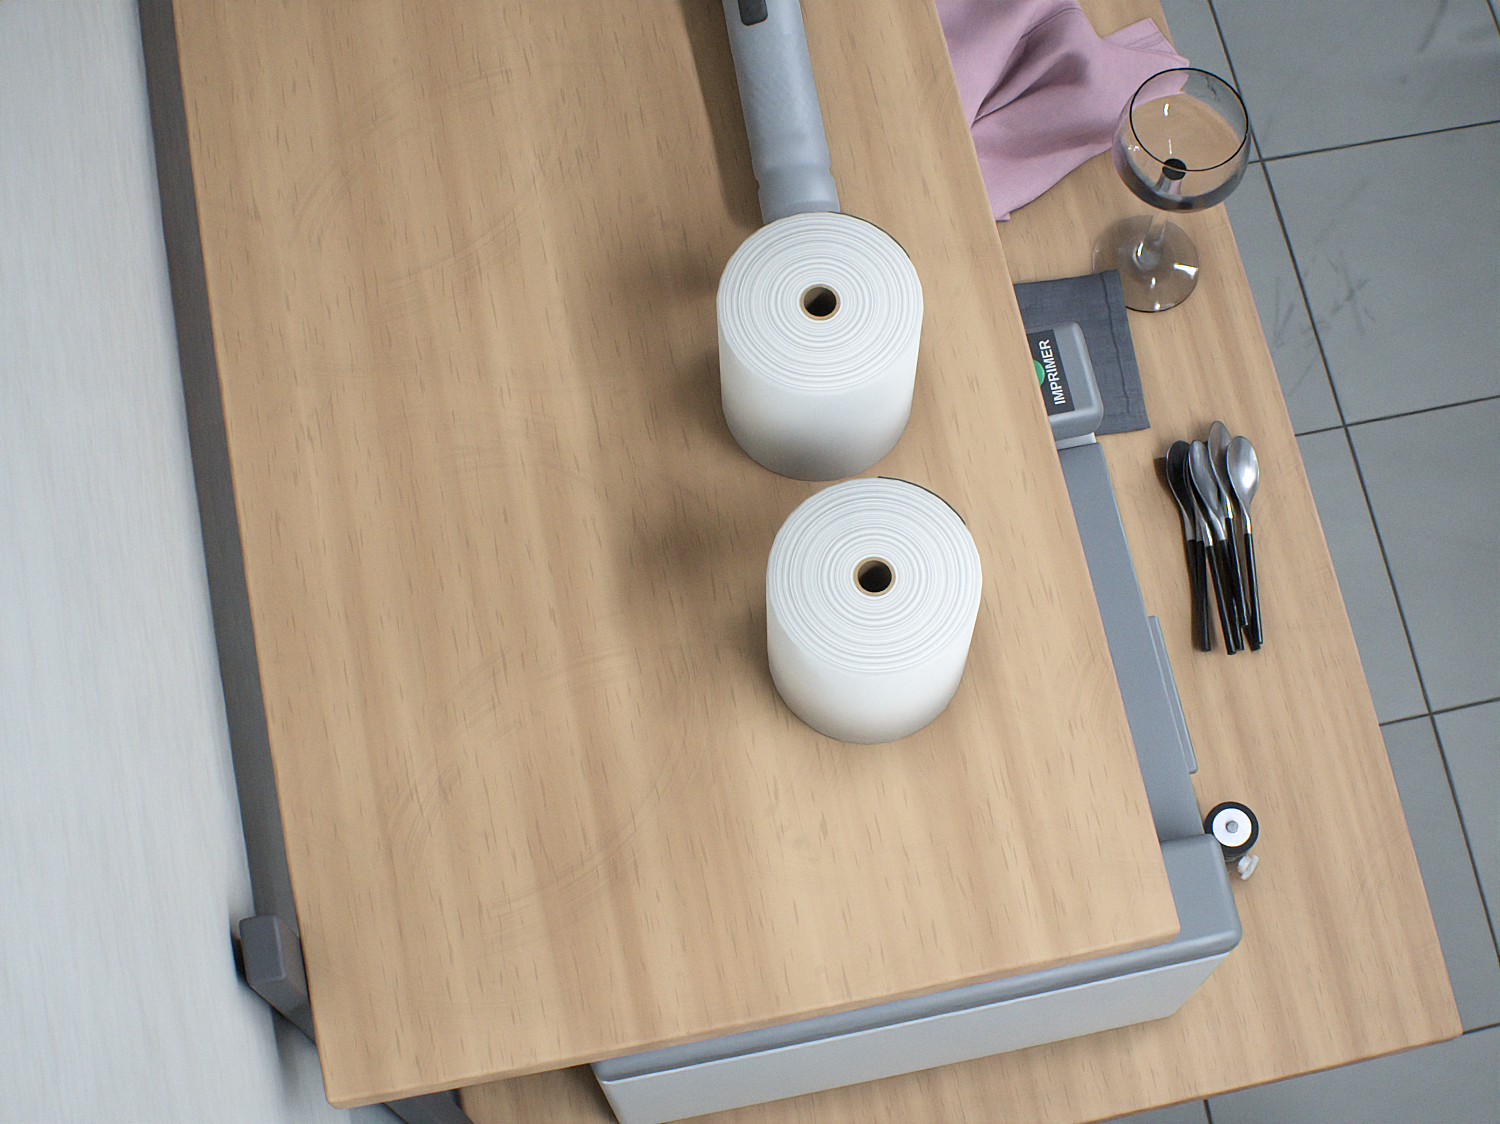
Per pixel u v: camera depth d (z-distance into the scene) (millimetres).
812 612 830
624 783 893
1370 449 2425
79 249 803
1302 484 1597
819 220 879
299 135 982
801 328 865
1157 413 1614
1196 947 1261
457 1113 1296
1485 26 2591
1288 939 1497
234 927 851
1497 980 2248
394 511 928
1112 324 1629
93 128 870
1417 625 2364
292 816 889
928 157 978
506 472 933
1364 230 2507
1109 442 1607
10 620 615
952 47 1660
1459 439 2429
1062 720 900
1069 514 927
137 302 900
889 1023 1262
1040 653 909
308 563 921
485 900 879
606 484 931
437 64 993
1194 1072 1470
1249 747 1538
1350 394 2445
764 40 958
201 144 981
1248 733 1541
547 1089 1468
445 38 997
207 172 977
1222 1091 1468
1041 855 883
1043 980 1256
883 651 825
